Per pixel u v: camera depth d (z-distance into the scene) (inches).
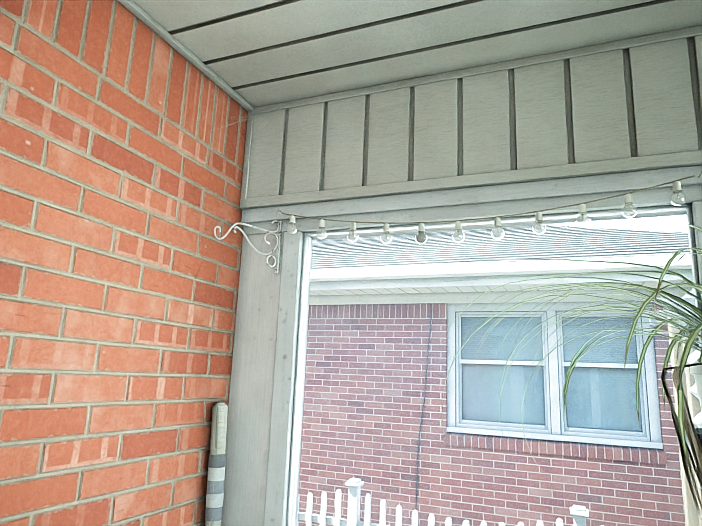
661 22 52.66
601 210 54.58
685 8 50.59
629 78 54.98
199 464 60.83
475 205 59.11
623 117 54.02
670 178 51.53
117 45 52.08
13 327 41.07
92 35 49.32
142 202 54.24
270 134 71.20
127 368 51.45
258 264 68.90
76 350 46.22
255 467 62.96
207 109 64.97
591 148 54.60
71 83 46.93
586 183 54.47
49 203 44.56
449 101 61.96
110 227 50.28
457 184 59.17
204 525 60.99
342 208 64.99
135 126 53.99
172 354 57.37
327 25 55.26
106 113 50.43
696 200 50.81
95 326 48.17
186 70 61.81
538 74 58.46
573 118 55.96
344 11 53.04
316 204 66.57
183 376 59.02
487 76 60.77
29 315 42.33
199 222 62.57
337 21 54.58
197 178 62.57
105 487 48.41
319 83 66.29
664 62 53.60
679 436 42.57
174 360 57.62
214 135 66.04
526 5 51.10
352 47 58.77
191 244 61.06
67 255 45.81
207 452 62.10
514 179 56.79
